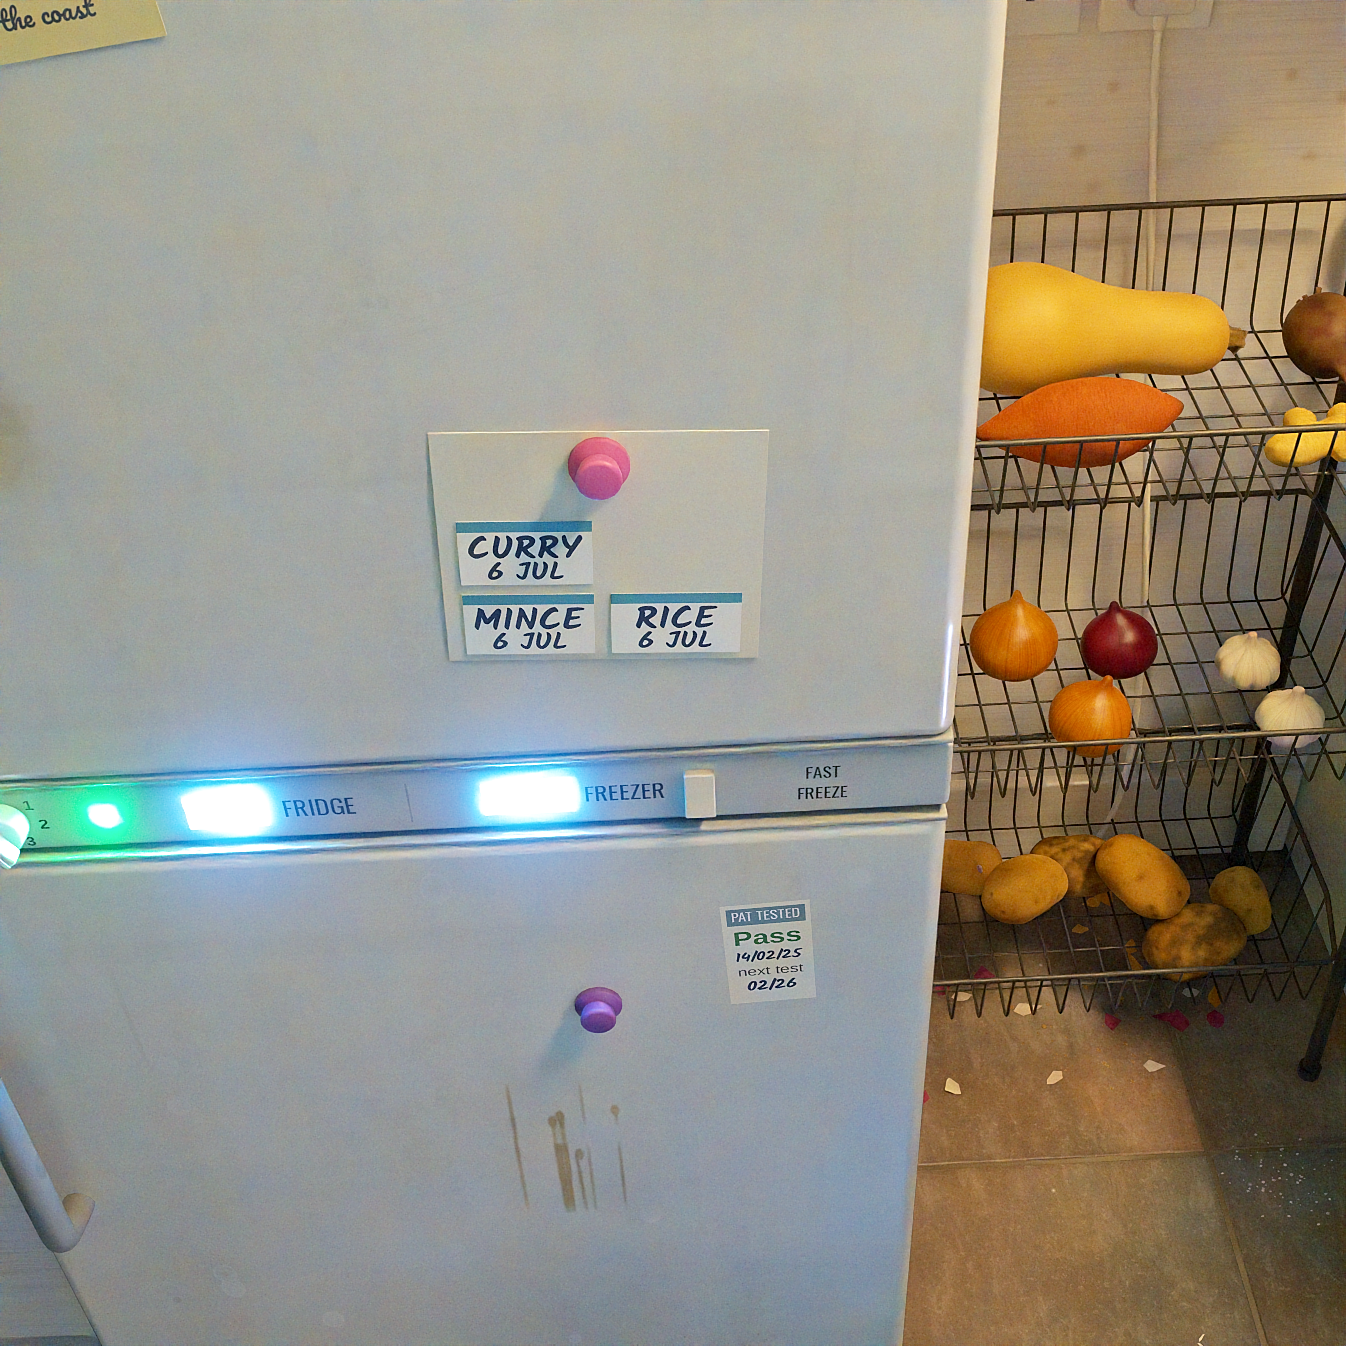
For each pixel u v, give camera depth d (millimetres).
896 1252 1207
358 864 945
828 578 827
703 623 840
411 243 711
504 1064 1060
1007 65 1344
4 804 916
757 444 776
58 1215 1084
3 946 982
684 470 784
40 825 927
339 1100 1081
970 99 677
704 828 935
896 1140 1121
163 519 796
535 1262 1205
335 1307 1238
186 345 739
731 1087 1080
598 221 707
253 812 922
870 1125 1109
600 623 840
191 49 657
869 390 761
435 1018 1031
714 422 770
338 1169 1128
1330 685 1743
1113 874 1646
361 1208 1158
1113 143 1387
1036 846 1729
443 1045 1047
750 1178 1144
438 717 878
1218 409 1550
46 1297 1320
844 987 1021
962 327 742
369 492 790
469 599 827
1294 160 1399
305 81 667
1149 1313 1495
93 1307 1233
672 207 704
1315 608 1699
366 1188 1143
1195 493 1568
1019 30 1317
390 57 661
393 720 879
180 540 804
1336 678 1726
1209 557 1656
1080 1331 1486
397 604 831
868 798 927
